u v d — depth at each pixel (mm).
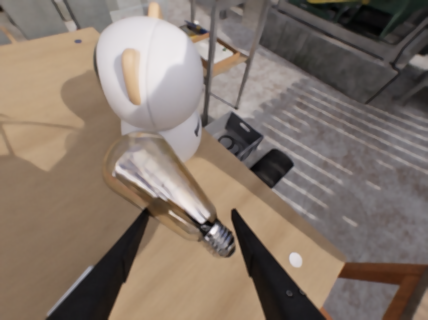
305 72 1883
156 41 164
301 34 1744
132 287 225
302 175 1258
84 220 259
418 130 1575
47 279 223
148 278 231
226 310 222
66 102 365
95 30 501
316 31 1696
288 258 257
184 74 176
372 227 1116
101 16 520
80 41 468
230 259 250
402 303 332
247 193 301
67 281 224
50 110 351
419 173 1350
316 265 255
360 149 1421
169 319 213
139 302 219
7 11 416
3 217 253
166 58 165
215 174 313
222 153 336
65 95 374
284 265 252
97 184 286
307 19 1718
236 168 323
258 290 102
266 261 104
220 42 1168
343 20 1845
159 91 170
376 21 1776
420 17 1874
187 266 241
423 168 1376
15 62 407
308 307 79
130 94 163
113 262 99
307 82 1801
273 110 1559
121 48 160
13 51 424
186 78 179
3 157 296
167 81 169
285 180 1227
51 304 213
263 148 1346
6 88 368
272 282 90
